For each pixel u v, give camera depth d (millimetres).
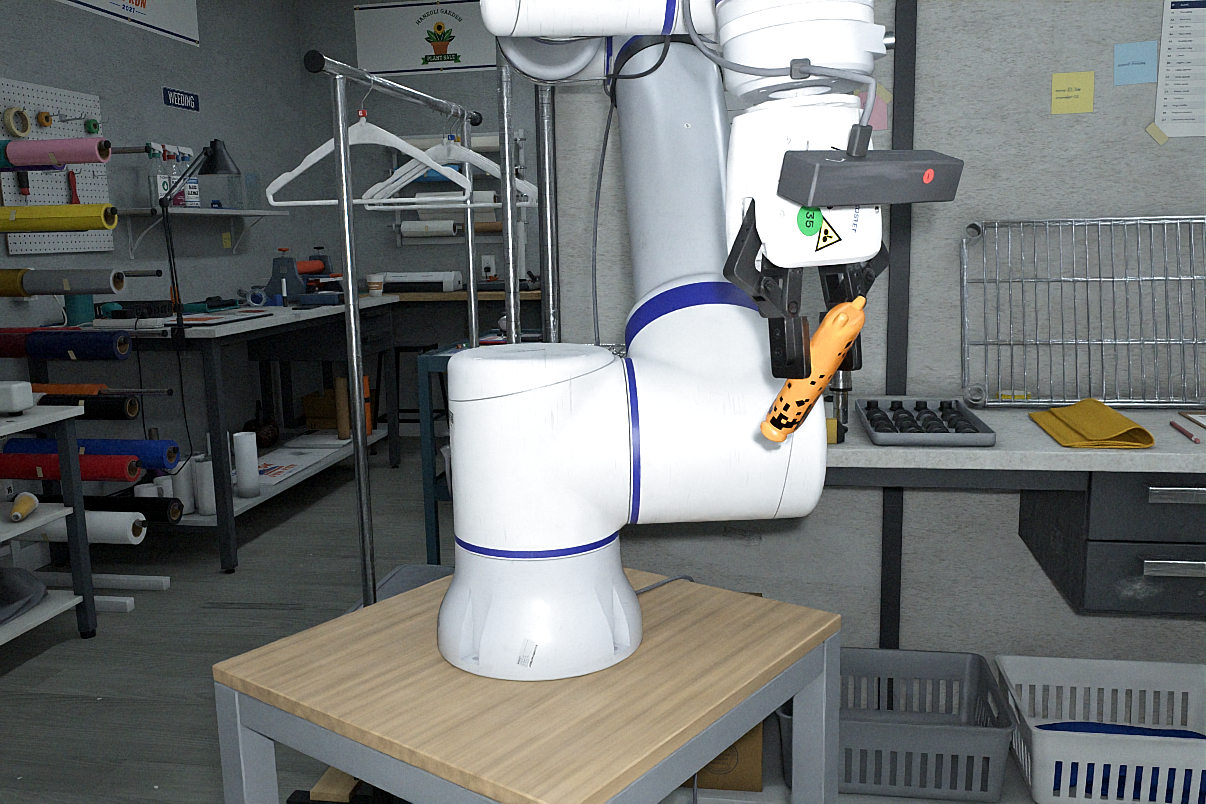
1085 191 2018
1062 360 2078
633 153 1152
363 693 902
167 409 4725
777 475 922
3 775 2382
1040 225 1989
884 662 2117
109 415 3277
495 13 741
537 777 757
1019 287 2068
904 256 2087
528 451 903
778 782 1903
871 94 591
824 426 923
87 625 3183
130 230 4439
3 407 2931
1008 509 2146
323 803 1990
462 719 850
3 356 3320
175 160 4772
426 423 2753
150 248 4587
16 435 3785
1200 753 1731
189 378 4900
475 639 954
